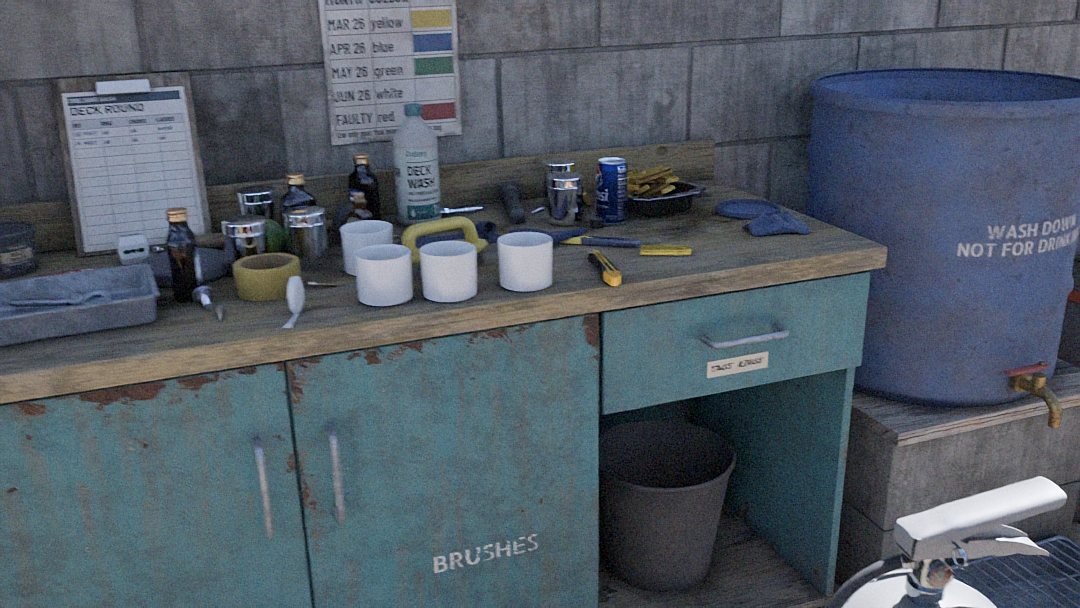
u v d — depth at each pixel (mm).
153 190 1775
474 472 1559
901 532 1123
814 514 1963
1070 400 2046
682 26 2137
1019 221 1850
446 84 1986
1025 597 2126
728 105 2239
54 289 1492
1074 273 2263
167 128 1788
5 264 1617
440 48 1959
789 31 2235
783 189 2365
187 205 1793
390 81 1944
